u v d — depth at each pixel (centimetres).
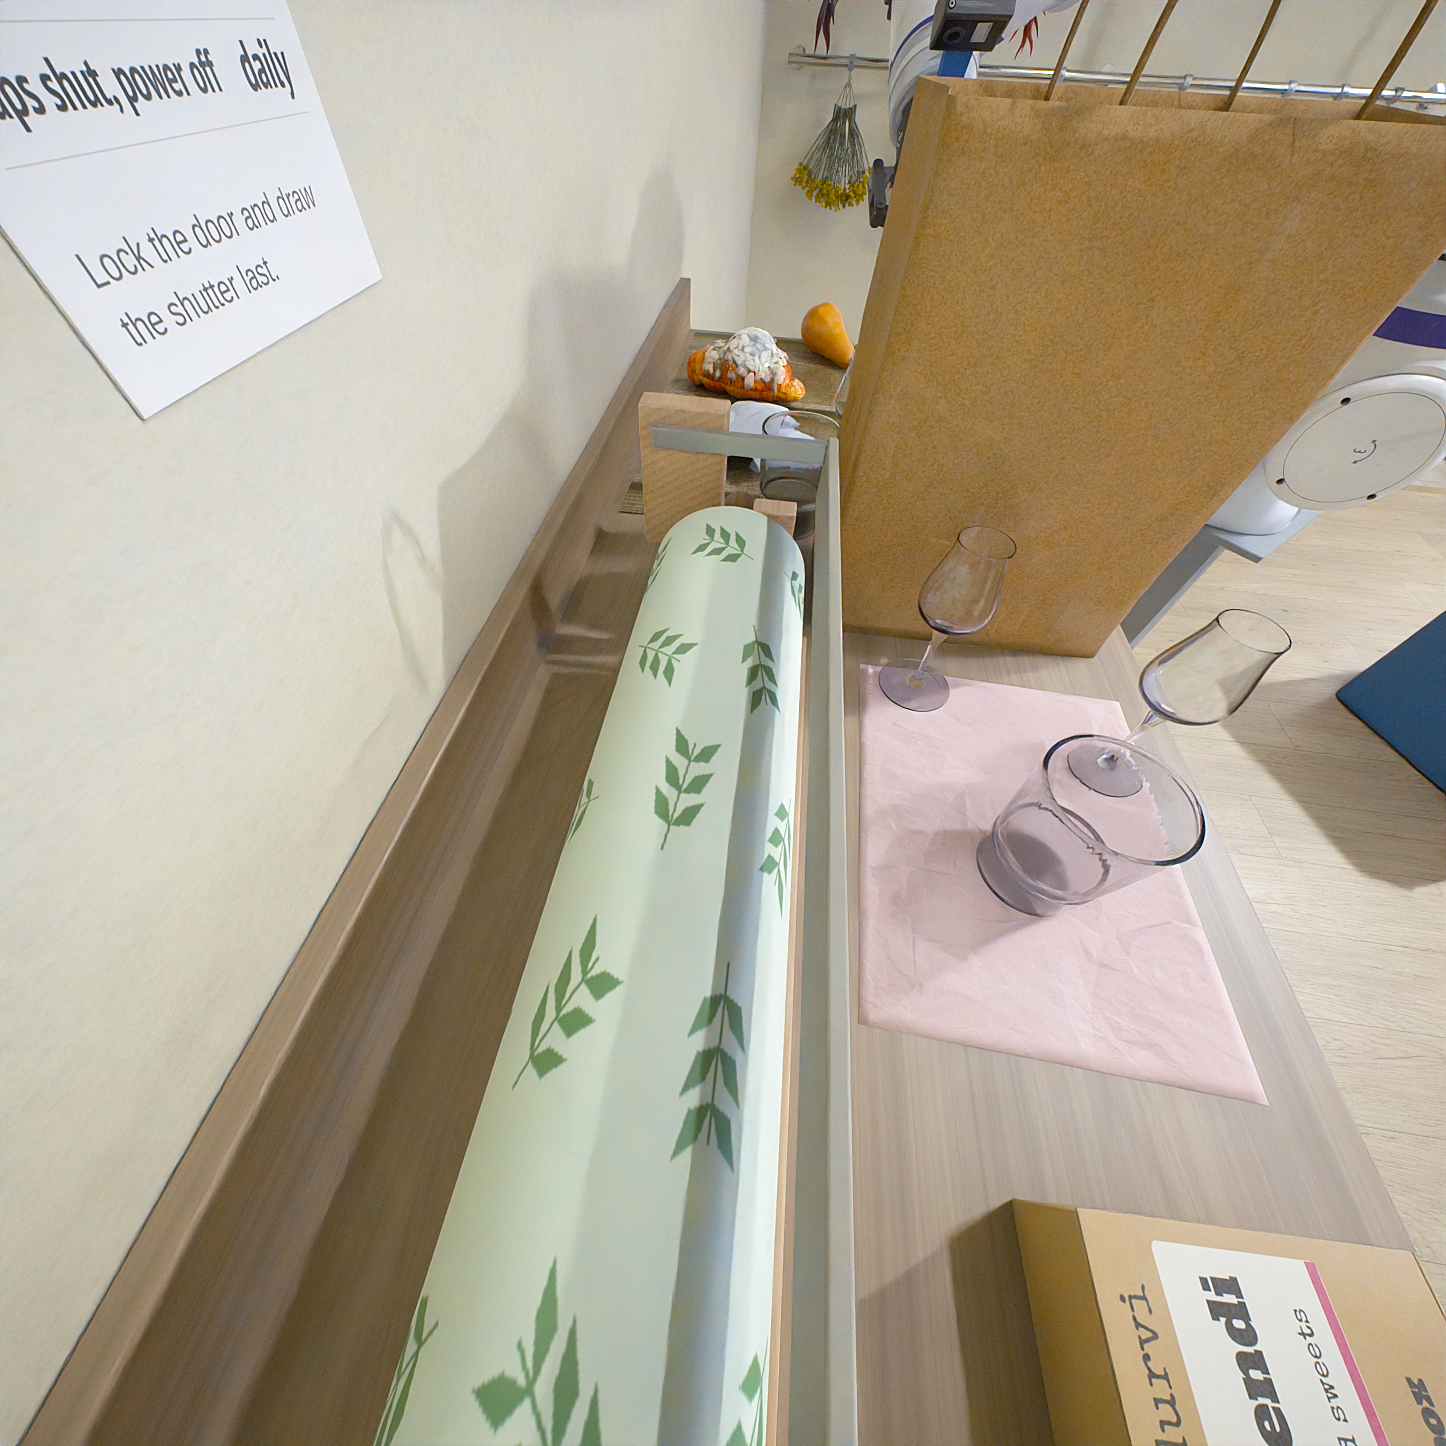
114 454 16.0
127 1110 18.8
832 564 24.3
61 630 15.3
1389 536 229.5
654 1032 16.3
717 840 20.4
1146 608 107.3
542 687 44.9
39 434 14.3
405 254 26.7
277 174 19.6
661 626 27.9
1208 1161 27.5
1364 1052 111.9
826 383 83.1
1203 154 25.0
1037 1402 22.5
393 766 31.2
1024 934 34.0
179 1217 19.8
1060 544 41.1
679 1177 14.5
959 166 26.2
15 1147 15.8
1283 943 124.8
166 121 16.0
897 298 30.9
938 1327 23.7
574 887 20.1
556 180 41.7
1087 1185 26.8
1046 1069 29.7
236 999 22.7
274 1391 22.0
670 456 34.2
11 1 12.7
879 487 39.2
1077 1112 28.6
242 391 19.5
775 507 36.7
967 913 34.7
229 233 18.2
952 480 38.0
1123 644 50.4
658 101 65.6
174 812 19.1
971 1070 29.5
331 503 24.2
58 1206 17.1
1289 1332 20.1
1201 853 37.8
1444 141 23.9
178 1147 20.9
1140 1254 21.2
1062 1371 21.8
